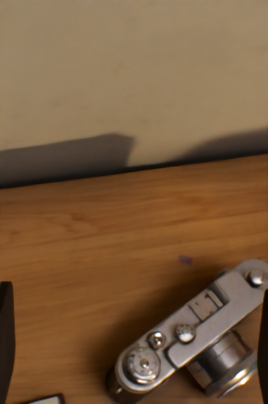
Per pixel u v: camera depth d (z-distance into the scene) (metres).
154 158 0.675
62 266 0.636
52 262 0.636
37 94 0.533
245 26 0.508
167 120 0.612
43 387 0.599
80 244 0.645
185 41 0.510
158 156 0.673
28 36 0.468
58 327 0.617
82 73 0.520
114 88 0.547
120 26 0.478
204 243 0.663
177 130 0.632
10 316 0.168
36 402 0.578
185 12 0.479
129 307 0.632
